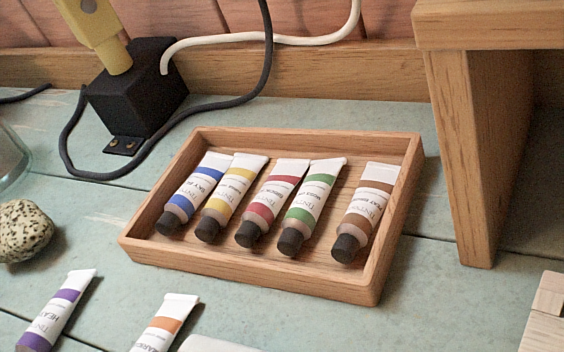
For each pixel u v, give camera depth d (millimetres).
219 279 344
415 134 344
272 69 441
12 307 387
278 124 436
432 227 319
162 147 466
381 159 366
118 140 491
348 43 397
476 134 227
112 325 346
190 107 496
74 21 422
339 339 289
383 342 280
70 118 555
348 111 419
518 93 300
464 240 279
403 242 318
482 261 285
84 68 559
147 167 453
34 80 622
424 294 291
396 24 391
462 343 266
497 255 293
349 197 351
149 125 472
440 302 285
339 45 399
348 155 378
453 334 271
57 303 355
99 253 398
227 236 362
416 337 276
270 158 403
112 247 398
